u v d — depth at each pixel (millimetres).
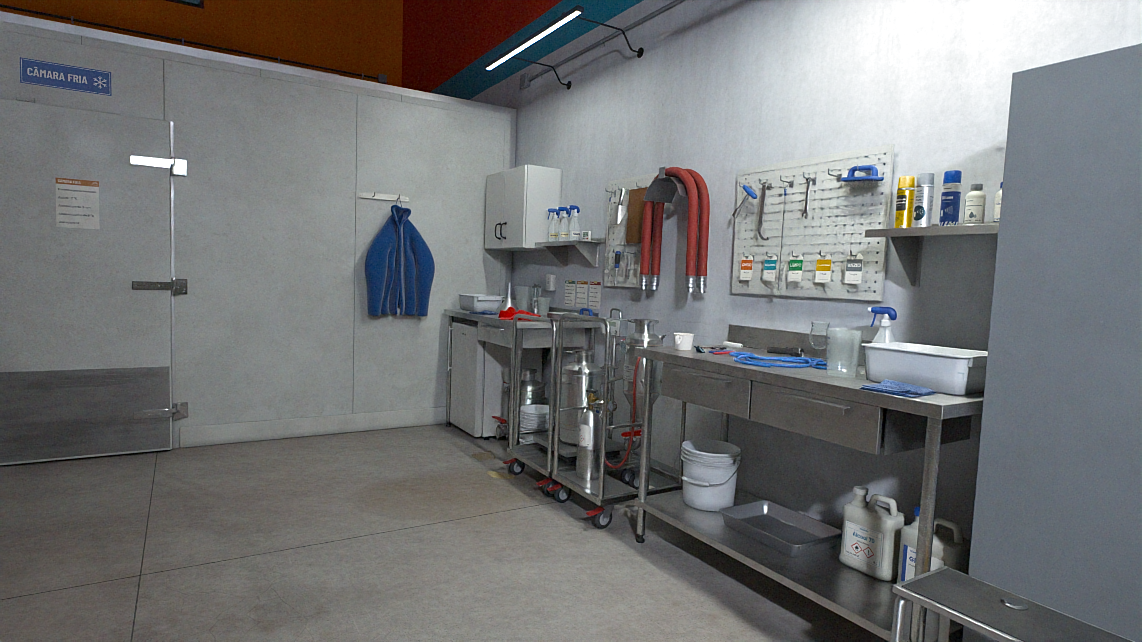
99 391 3784
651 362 2834
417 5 7339
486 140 5024
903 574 2083
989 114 2143
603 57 4105
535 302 4681
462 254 4999
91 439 3783
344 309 4568
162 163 3843
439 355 4970
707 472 2757
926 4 2323
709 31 3279
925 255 2331
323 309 4493
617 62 3974
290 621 2146
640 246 3732
